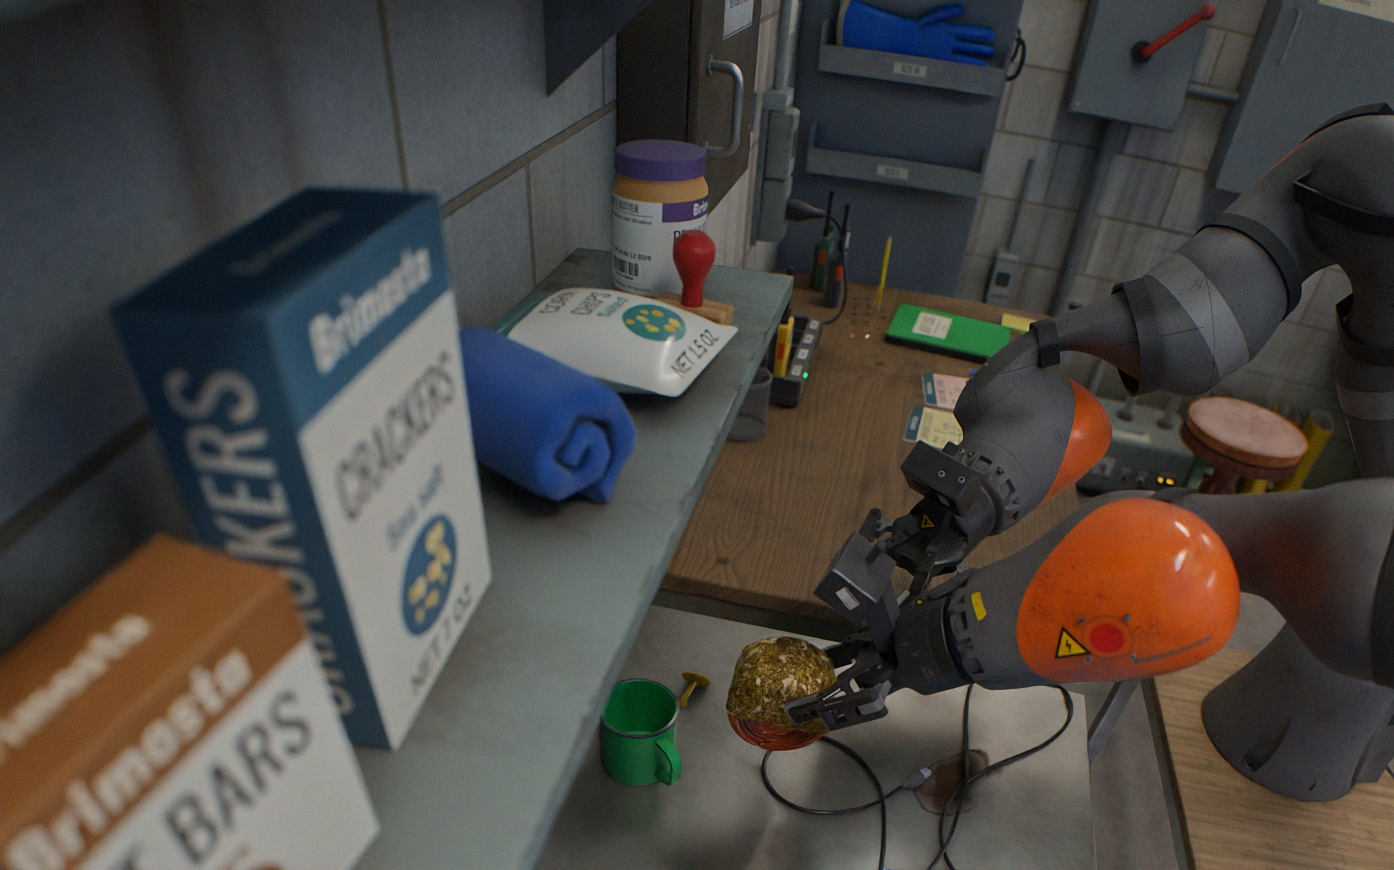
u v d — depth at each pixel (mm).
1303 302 2776
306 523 295
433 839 356
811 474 1386
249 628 249
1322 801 1153
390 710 372
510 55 591
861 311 1849
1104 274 2901
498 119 601
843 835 924
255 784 274
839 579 685
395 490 338
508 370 465
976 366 1701
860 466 1411
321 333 266
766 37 1389
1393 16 2012
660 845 903
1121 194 2699
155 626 239
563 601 457
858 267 2017
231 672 248
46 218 288
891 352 1715
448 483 387
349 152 451
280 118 392
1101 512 598
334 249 275
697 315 628
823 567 1225
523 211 683
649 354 571
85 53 279
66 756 207
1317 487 3239
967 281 3042
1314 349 2877
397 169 500
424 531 372
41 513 324
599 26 615
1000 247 2927
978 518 848
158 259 347
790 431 1474
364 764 379
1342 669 549
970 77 1606
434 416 359
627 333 576
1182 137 2524
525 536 493
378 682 356
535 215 707
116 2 284
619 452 495
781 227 1649
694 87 786
